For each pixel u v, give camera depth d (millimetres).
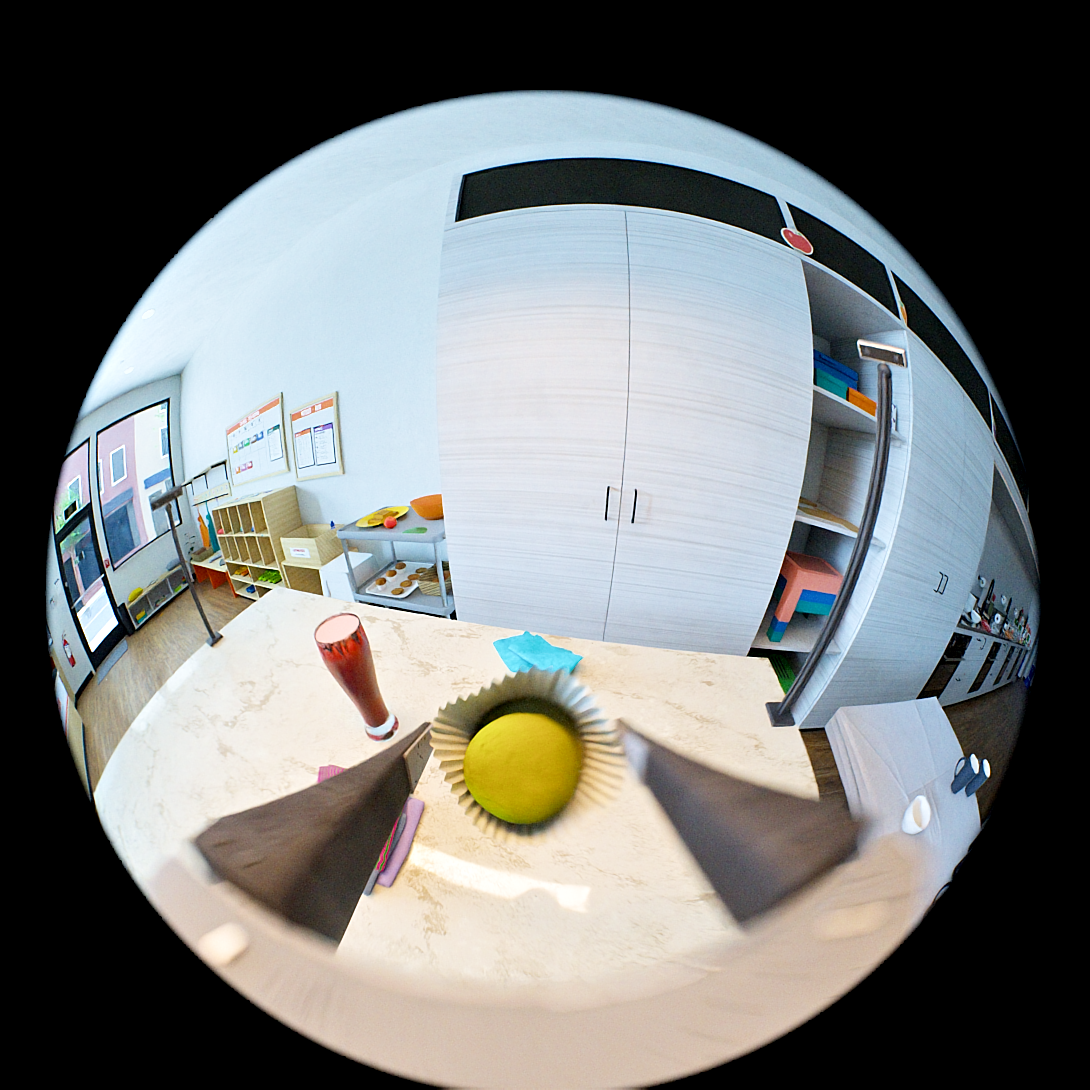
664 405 745
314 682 547
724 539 893
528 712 139
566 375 761
